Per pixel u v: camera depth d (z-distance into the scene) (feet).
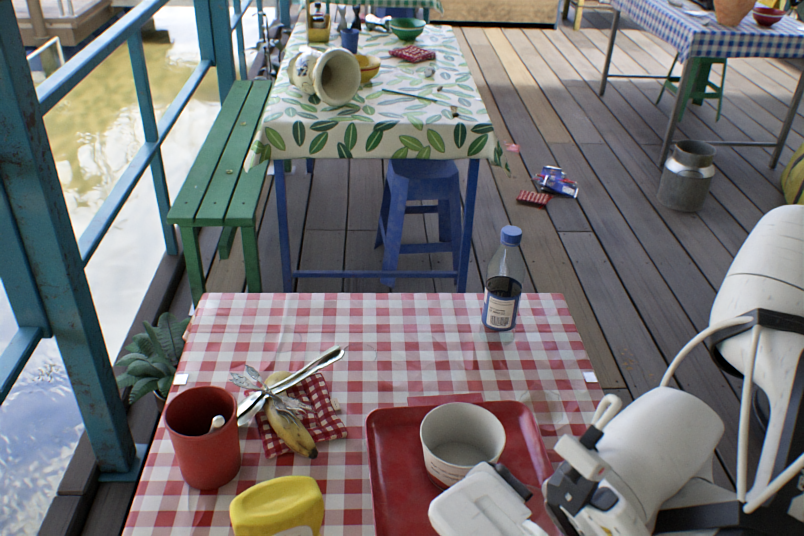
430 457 2.931
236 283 8.502
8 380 4.489
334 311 4.136
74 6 20.490
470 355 3.831
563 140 12.702
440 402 3.403
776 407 2.005
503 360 3.804
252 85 10.466
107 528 5.518
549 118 13.638
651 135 13.053
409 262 9.021
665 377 2.368
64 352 5.144
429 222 9.934
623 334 7.880
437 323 4.066
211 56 10.485
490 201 10.553
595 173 11.575
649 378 7.257
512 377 3.690
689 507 1.985
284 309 4.137
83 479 5.728
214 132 8.867
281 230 7.503
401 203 7.997
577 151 12.286
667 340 7.804
